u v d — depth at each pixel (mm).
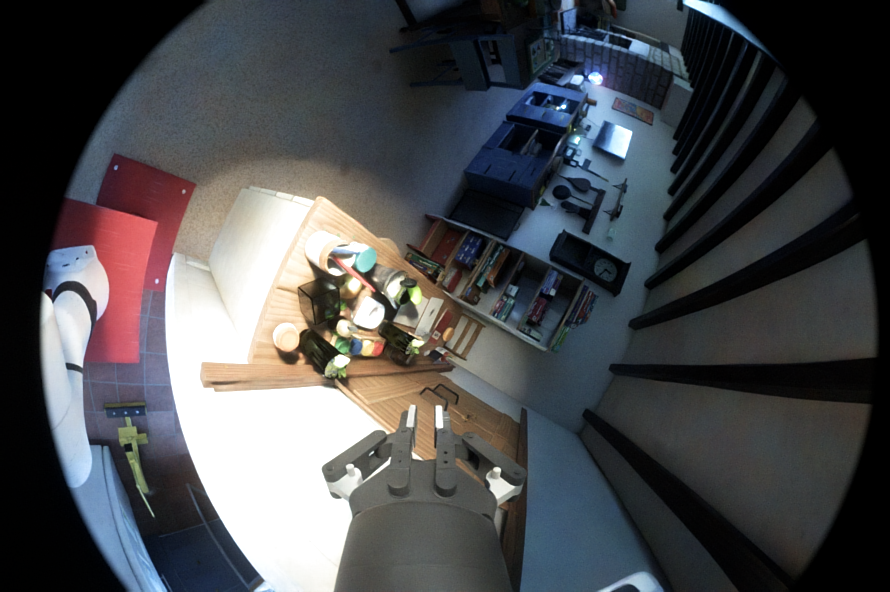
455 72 1178
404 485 108
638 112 1899
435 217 2049
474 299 2048
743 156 391
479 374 2226
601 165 2066
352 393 623
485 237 2020
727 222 636
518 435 1047
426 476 126
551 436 1442
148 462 432
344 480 119
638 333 1758
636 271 1900
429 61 954
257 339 438
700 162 1070
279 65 378
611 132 1934
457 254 2054
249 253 522
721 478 347
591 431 1709
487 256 1949
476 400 1276
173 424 673
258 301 466
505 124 2115
